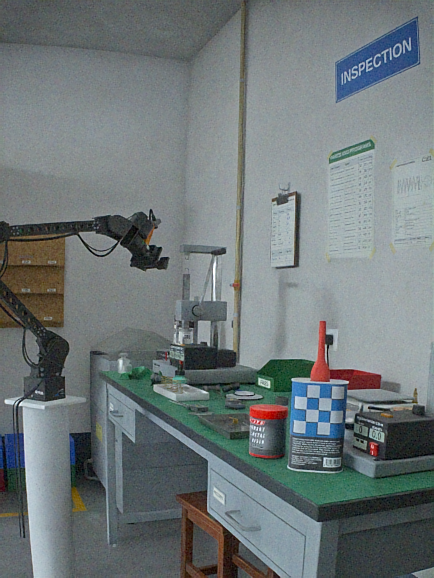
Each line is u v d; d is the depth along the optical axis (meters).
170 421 1.546
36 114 3.213
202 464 2.934
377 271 1.882
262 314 2.702
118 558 2.459
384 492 0.927
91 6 2.672
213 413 1.588
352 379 1.724
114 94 3.370
